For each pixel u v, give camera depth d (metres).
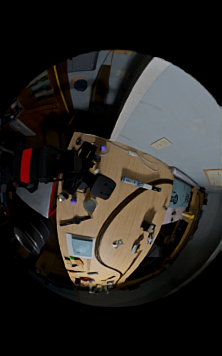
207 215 0.808
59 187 0.378
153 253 1.074
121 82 0.445
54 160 0.091
